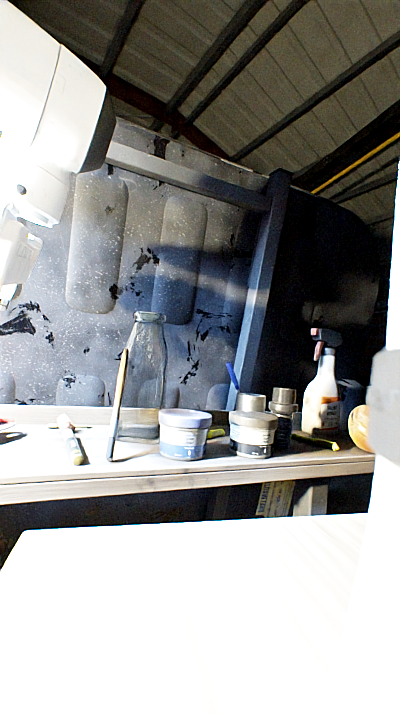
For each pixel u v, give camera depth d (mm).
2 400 599
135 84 4450
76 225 581
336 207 793
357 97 4232
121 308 648
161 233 645
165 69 4250
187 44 3879
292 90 4325
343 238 821
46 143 298
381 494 90
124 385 466
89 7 3439
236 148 5472
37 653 126
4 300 436
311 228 777
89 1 3378
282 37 3721
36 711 105
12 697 109
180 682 120
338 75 4006
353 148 3737
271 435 482
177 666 126
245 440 475
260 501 918
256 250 710
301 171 5644
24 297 578
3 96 260
